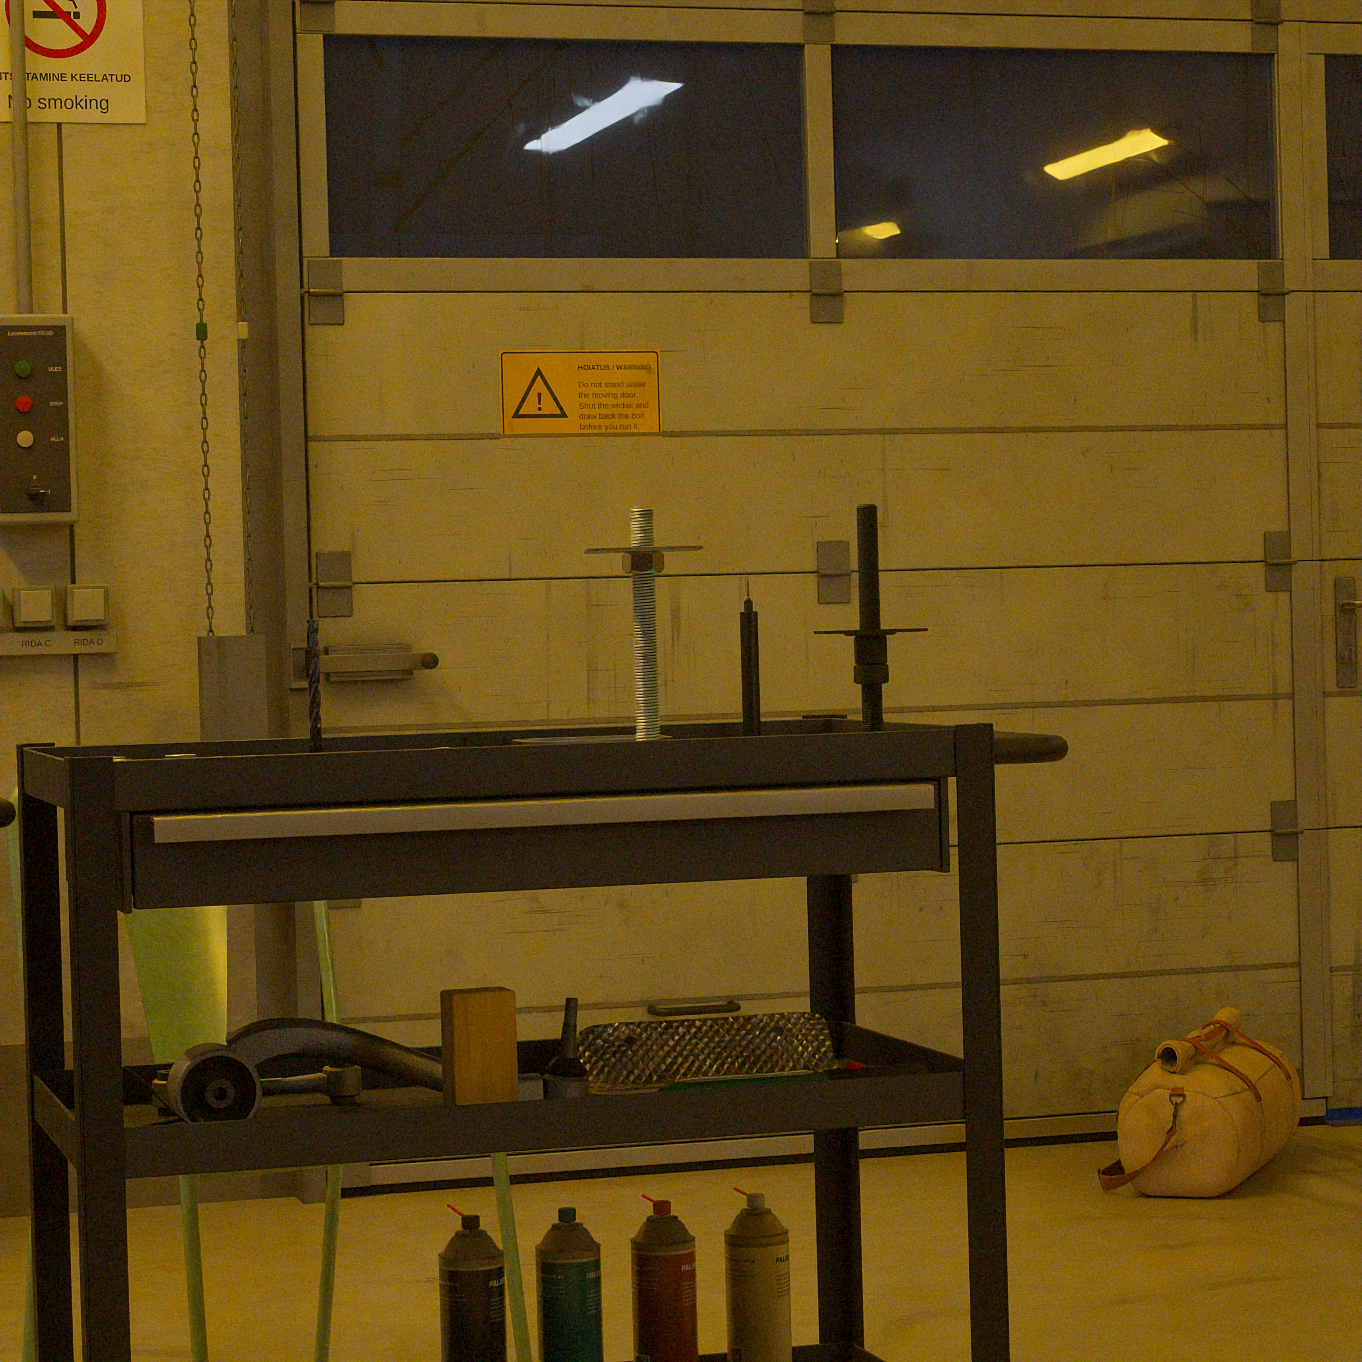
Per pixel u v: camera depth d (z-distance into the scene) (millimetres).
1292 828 6744
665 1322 3569
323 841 3122
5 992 6127
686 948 6418
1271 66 6750
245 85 6230
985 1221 3296
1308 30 6753
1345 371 6781
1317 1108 6777
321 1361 4696
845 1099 3259
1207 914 6709
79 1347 4998
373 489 6248
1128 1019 6664
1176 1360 4712
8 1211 6132
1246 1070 6142
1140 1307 5074
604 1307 5183
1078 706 6631
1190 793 6697
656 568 3358
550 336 6337
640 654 3362
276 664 6253
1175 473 6683
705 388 6420
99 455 6166
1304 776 6757
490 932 6315
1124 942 6661
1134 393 6658
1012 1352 4791
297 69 6204
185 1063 3276
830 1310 3732
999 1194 3300
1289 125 6737
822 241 6481
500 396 6311
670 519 6403
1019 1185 6175
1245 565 6725
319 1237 5845
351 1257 5652
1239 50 6713
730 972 6442
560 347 6342
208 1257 5687
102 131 6163
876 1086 3268
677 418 6405
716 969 6434
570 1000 3372
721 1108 3225
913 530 6535
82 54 6148
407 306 6263
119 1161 3068
